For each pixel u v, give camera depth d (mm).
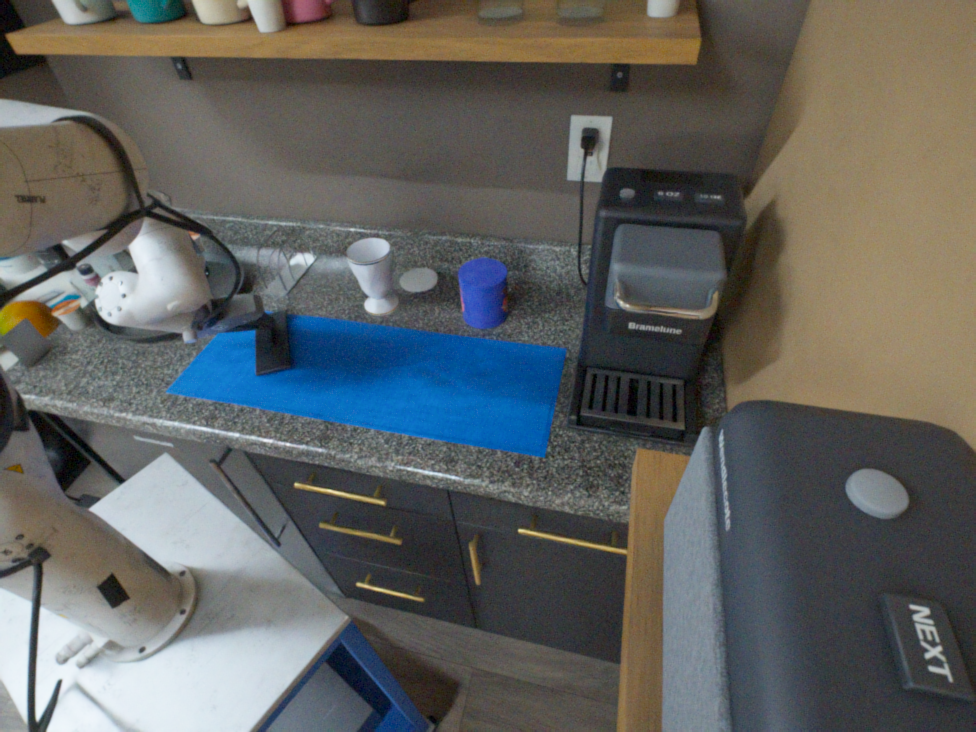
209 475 1053
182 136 1079
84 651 638
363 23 687
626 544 820
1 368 500
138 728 578
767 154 789
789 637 151
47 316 1133
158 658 628
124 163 425
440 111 912
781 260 656
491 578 1064
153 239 666
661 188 663
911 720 134
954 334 318
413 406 846
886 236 413
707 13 723
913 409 348
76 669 624
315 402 863
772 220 717
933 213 356
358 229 1119
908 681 137
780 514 177
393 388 876
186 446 977
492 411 829
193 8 832
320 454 794
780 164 717
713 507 205
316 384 892
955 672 138
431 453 779
